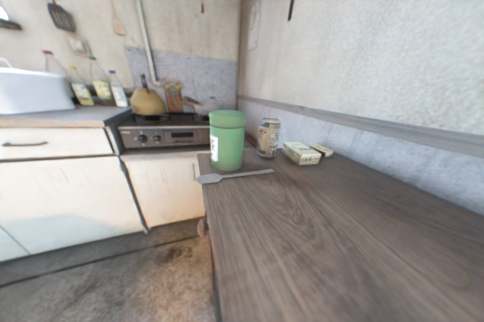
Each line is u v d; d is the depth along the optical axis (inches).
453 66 10.50
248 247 6.82
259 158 15.77
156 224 41.14
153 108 32.97
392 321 4.95
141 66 41.55
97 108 35.66
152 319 26.99
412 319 5.04
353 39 16.03
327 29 18.67
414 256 6.99
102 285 31.03
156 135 32.21
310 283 5.70
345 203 10.03
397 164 13.58
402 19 12.56
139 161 32.14
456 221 9.22
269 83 32.48
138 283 31.54
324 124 20.35
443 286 5.99
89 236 35.66
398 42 12.85
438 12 10.94
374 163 15.25
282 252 6.71
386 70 13.71
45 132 24.86
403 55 12.63
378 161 14.91
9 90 25.00
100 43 37.51
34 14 33.14
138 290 30.51
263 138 14.38
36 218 30.36
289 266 6.19
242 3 41.60
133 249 37.72
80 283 31.22
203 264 35.44
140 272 33.33
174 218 42.17
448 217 9.48
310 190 11.12
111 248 37.70
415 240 7.77
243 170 13.23
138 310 27.94
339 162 16.08
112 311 27.73
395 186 12.36
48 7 31.94
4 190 26.81
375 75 14.49
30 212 29.55
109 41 37.79
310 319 4.82
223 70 48.17
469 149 10.15
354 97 16.43
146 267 34.26
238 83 51.27
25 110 26.66
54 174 27.86
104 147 28.29
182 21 40.19
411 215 9.41
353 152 17.09
